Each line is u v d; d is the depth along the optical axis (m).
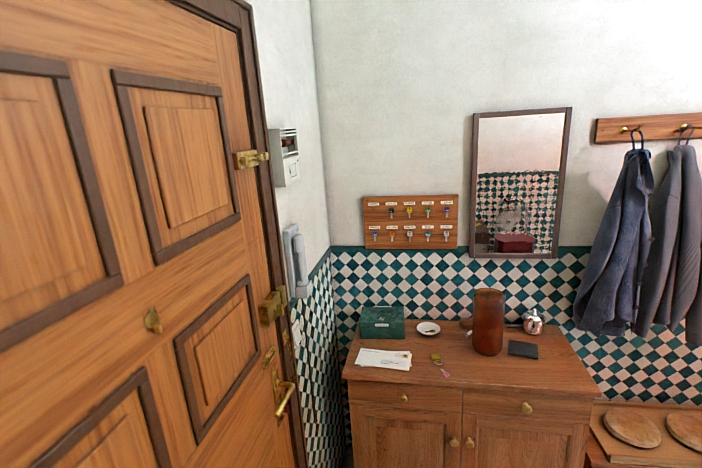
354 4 1.440
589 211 1.499
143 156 0.584
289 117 1.232
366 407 1.473
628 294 1.387
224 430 0.814
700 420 1.529
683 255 1.331
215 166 0.775
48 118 0.436
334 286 1.821
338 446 1.907
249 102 0.931
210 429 0.760
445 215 1.597
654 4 1.266
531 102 1.424
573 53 1.352
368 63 1.493
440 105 1.488
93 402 0.491
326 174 1.662
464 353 1.501
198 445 0.712
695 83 1.309
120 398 0.527
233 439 0.852
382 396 1.442
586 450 1.483
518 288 1.649
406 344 1.588
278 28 1.143
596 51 1.337
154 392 0.604
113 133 0.528
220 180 0.794
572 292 1.608
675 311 1.397
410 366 1.444
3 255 0.382
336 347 1.879
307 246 1.416
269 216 1.036
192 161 0.698
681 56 1.294
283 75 1.181
